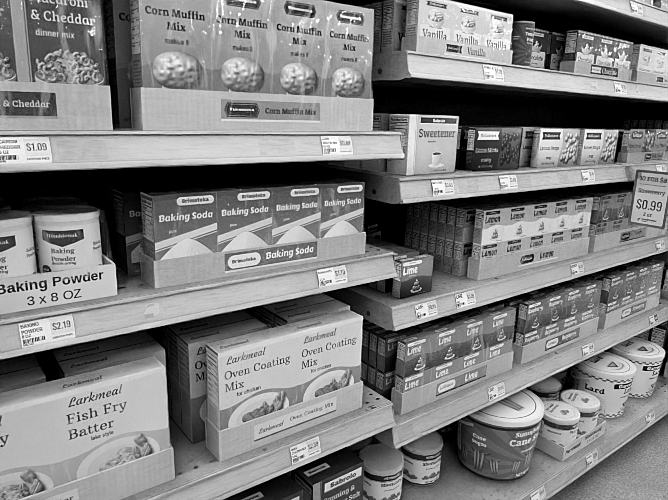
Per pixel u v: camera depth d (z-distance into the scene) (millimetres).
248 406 823
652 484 1493
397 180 910
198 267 742
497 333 1192
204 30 682
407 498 1197
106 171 1070
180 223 717
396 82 1098
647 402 1636
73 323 632
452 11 932
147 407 723
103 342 802
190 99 686
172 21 656
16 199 985
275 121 765
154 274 706
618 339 1517
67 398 656
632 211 1388
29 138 568
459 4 938
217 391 789
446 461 1330
